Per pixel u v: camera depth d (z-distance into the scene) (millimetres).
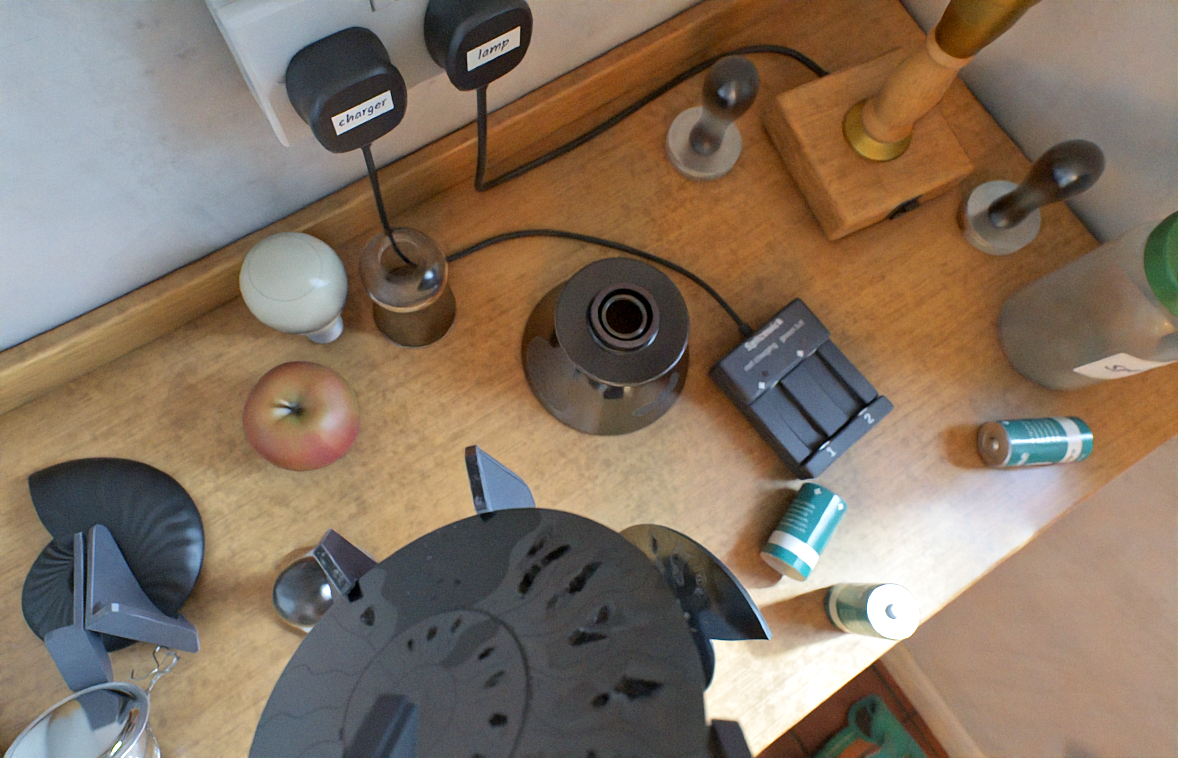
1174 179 550
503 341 535
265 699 465
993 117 636
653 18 551
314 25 324
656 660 148
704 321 556
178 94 363
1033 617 966
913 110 512
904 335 571
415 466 508
